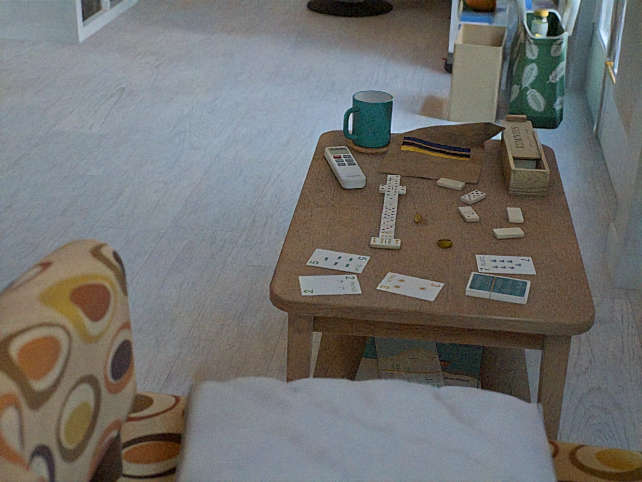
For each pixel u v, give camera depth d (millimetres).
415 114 3500
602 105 3267
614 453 1162
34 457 809
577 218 2753
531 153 1891
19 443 725
